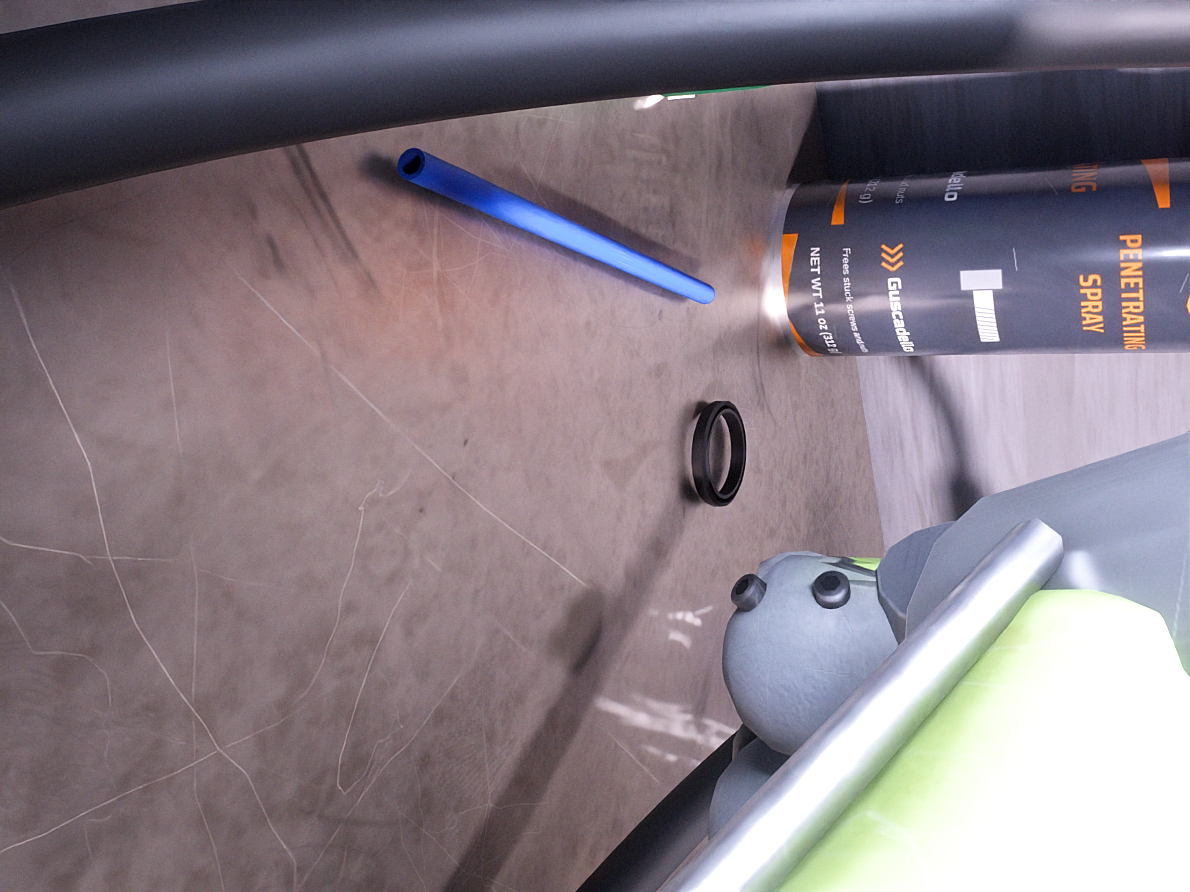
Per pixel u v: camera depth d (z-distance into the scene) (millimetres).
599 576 239
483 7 79
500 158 207
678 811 206
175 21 74
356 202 170
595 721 236
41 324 121
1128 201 318
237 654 146
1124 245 314
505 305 208
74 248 125
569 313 230
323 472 162
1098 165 337
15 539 118
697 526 290
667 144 278
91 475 127
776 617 71
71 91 71
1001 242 326
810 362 387
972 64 90
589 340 238
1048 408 437
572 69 82
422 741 181
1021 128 392
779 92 362
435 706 185
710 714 295
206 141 77
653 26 82
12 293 118
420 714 181
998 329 336
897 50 87
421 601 182
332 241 164
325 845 160
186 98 74
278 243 154
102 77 72
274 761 151
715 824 82
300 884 155
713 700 297
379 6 78
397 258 178
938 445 460
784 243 349
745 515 323
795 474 368
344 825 164
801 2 84
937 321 339
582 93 85
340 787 163
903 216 339
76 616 124
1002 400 442
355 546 168
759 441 336
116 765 129
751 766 83
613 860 197
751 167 335
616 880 193
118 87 72
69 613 124
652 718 262
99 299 128
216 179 144
